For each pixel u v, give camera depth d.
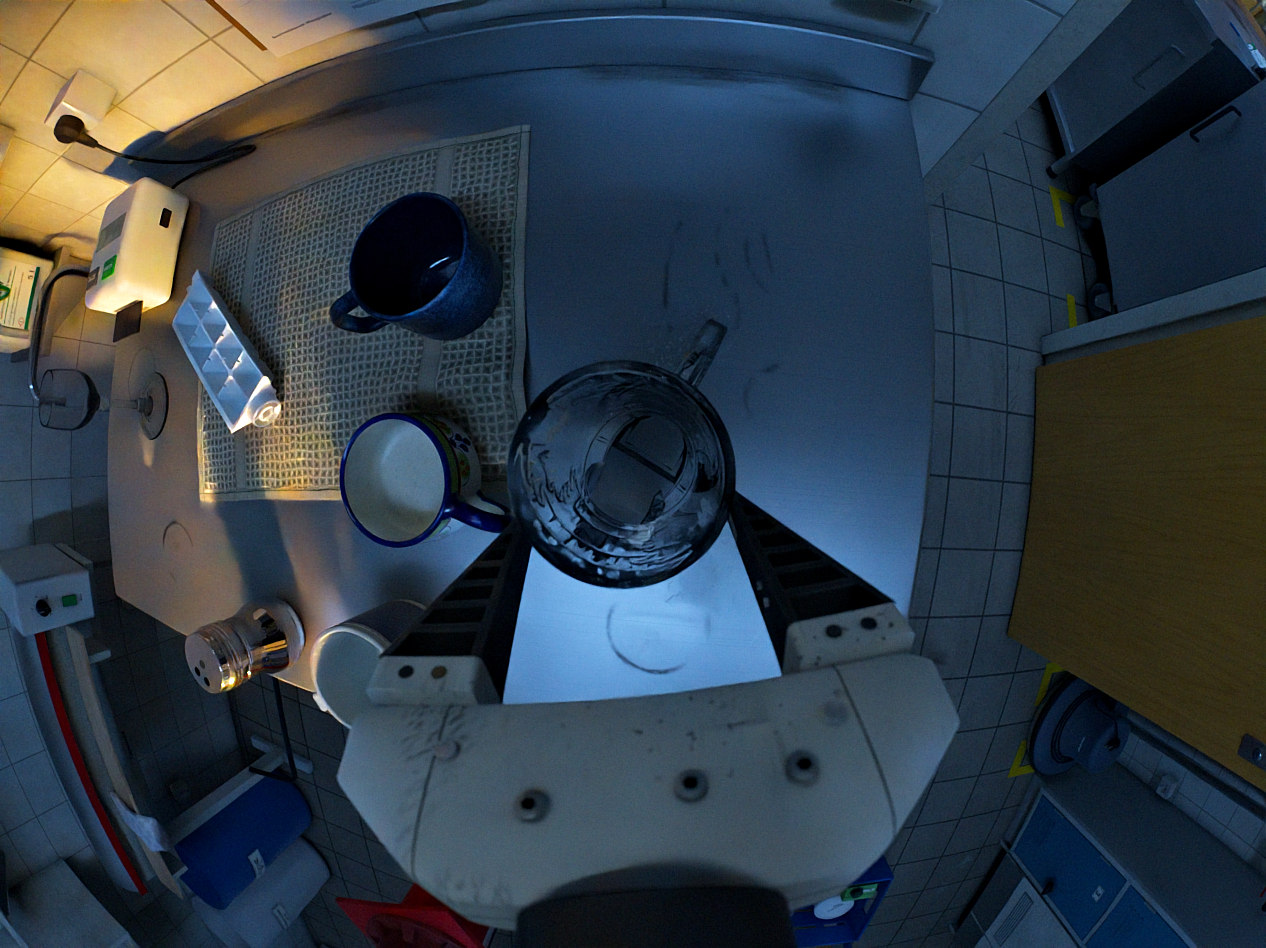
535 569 0.346
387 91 0.351
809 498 0.327
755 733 0.085
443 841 0.068
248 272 0.368
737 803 0.072
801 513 0.328
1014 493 1.137
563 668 0.345
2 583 0.409
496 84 0.344
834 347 0.323
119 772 0.542
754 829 0.066
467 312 0.297
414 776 0.081
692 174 0.330
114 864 0.452
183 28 0.189
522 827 0.071
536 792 0.076
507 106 0.343
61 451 0.756
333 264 0.357
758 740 0.084
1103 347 0.852
